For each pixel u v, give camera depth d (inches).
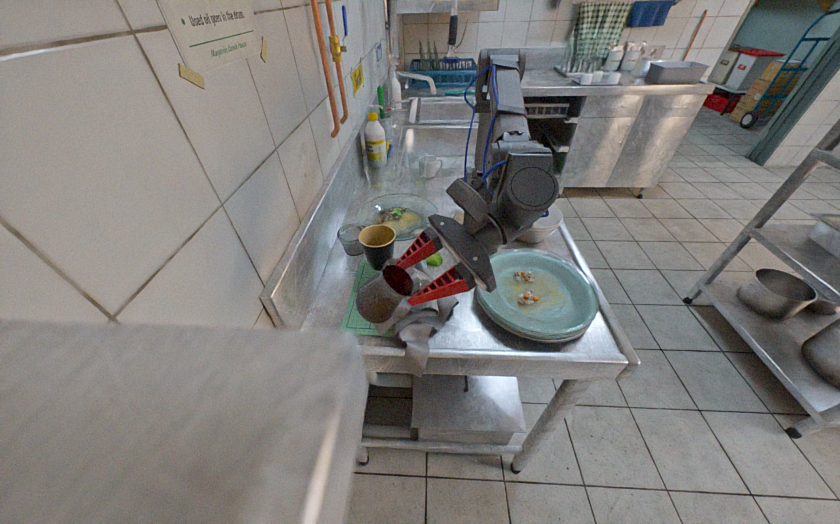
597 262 81.05
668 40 95.32
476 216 14.40
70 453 2.38
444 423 39.55
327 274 30.71
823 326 57.05
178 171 14.14
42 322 3.37
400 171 47.41
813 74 103.59
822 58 101.70
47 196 9.33
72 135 9.95
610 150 92.72
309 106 29.05
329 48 34.36
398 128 61.77
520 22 94.23
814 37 138.14
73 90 9.95
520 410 40.53
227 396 2.69
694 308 69.06
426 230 17.56
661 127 87.58
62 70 9.65
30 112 8.90
